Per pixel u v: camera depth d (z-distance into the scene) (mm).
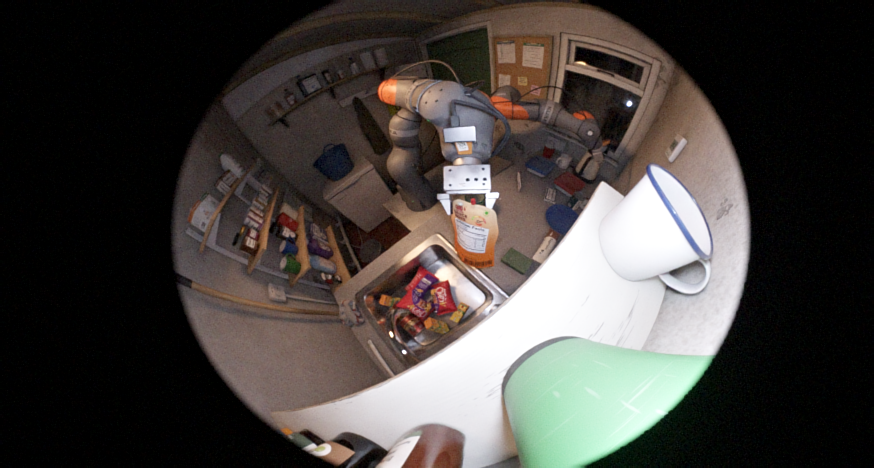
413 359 191
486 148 253
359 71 634
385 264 664
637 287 81
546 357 55
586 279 97
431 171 1221
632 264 72
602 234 104
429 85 191
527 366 57
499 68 641
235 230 255
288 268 454
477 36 439
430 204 997
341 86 706
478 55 645
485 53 588
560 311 89
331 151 1146
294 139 778
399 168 679
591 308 84
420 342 614
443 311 653
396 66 834
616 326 71
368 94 953
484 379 70
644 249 60
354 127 1172
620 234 81
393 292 749
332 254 932
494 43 437
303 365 233
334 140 1122
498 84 787
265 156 622
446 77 1050
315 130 887
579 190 694
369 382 414
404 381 71
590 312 83
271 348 168
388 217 1906
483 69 770
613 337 66
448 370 76
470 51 630
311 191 1301
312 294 622
